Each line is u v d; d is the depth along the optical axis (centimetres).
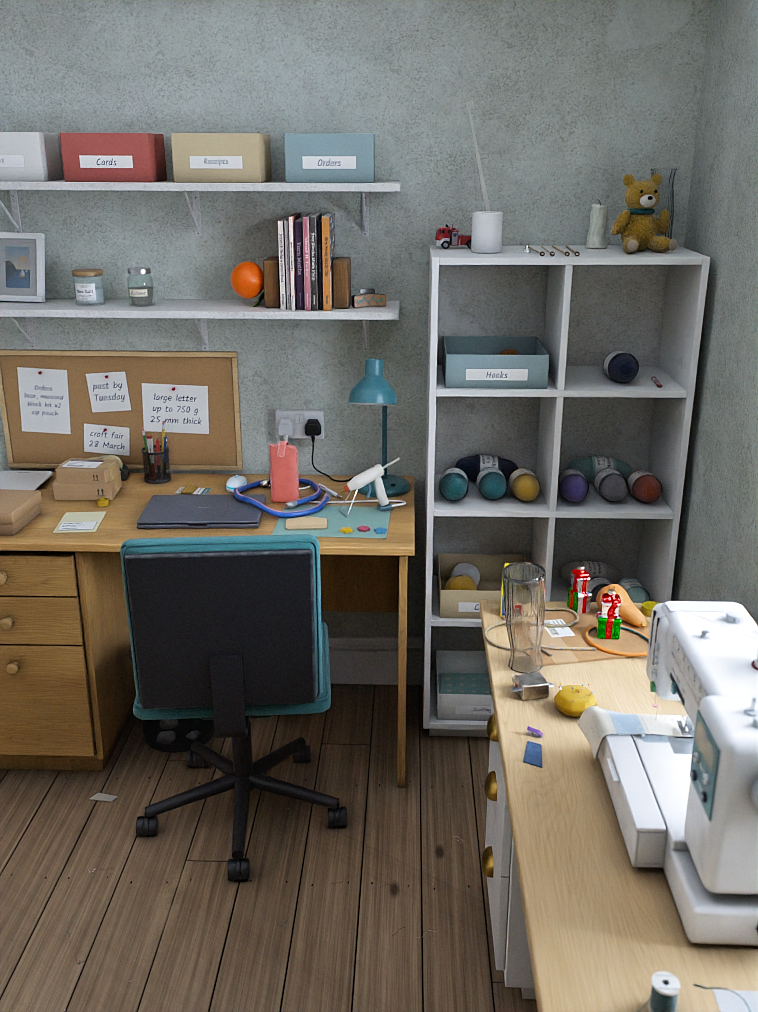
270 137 270.6
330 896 234.0
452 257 245.2
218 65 265.0
